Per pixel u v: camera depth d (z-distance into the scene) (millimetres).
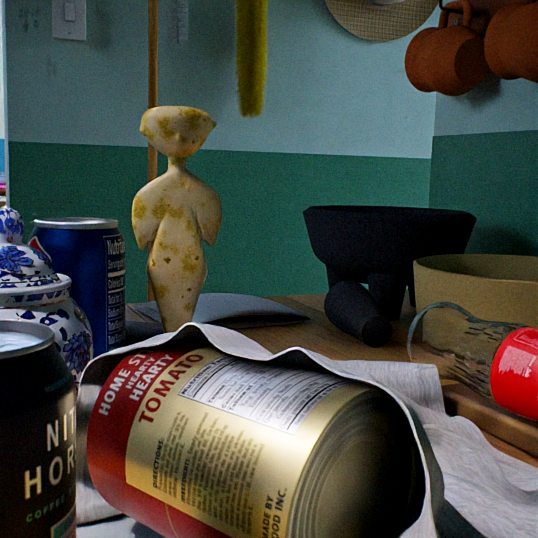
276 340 664
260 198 1968
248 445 237
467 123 917
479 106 895
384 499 265
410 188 2163
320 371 295
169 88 1829
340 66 2017
